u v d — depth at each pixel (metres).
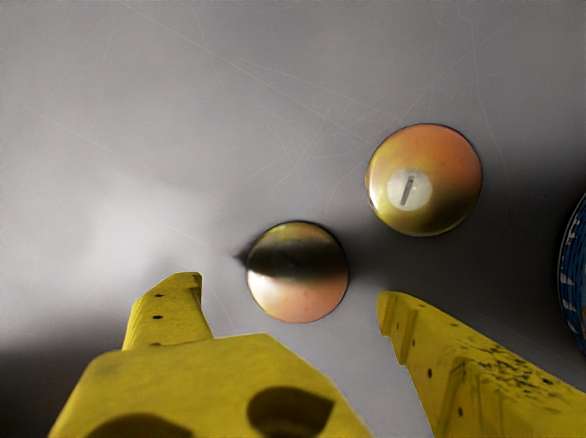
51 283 0.127
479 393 0.058
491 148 0.104
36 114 0.121
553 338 0.108
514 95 0.101
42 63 0.118
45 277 0.127
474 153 0.101
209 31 0.110
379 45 0.104
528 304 0.107
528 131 0.102
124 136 0.118
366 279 0.113
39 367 0.132
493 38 0.100
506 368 0.061
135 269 0.123
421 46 0.103
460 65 0.102
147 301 0.072
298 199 0.113
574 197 0.102
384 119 0.107
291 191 0.113
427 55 0.103
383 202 0.106
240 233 0.116
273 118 0.111
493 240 0.107
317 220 0.113
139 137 0.117
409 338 0.085
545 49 0.099
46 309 0.129
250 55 0.110
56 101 0.119
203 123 0.114
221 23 0.110
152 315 0.066
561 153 0.102
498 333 0.109
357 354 0.116
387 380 0.116
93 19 0.115
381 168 0.105
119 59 0.115
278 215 0.114
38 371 0.132
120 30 0.114
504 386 0.055
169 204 0.118
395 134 0.104
